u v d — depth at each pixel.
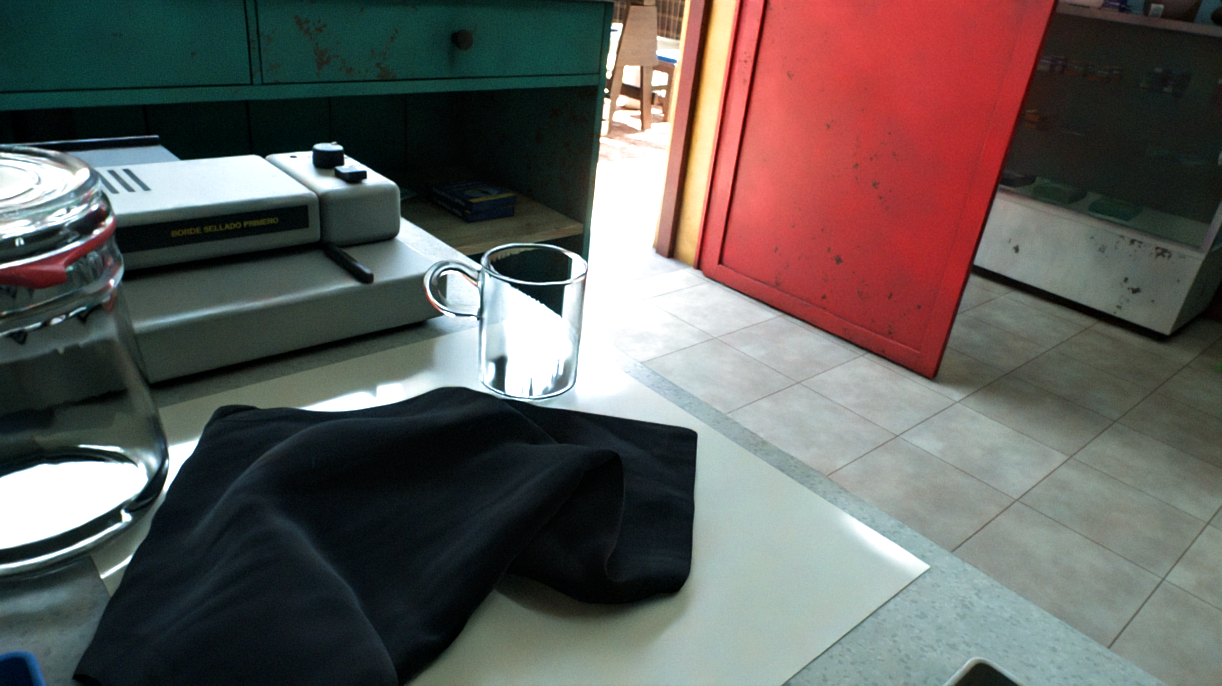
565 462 0.395
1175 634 1.502
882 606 0.388
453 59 1.356
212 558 0.333
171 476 0.414
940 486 1.842
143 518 0.385
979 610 0.393
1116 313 2.789
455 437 0.427
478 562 0.352
